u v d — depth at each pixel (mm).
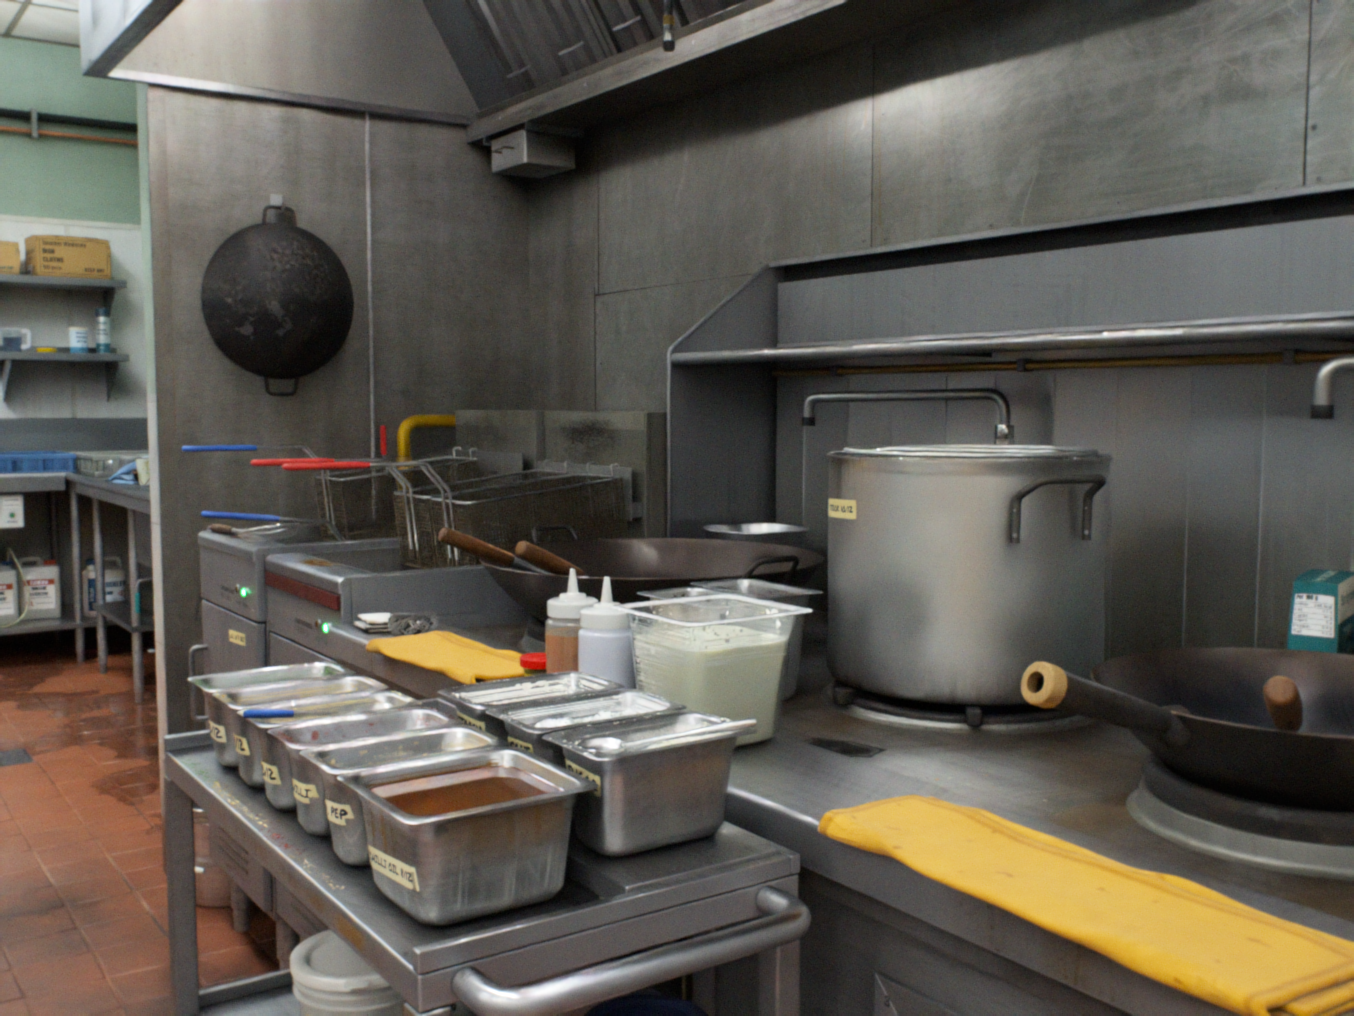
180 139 3111
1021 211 2221
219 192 3171
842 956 1208
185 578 3190
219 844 2862
